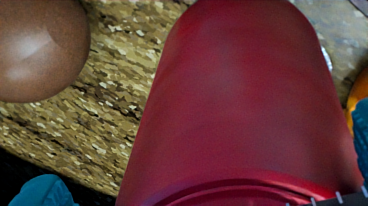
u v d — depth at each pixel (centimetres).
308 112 17.9
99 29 44.8
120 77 46.6
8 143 54.3
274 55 21.1
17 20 39.8
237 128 16.2
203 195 14.3
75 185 54.7
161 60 25.6
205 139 16.0
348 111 39.8
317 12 39.1
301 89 19.2
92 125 50.2
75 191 55.1
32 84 41.2
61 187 15.4
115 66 46.2
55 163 53.9
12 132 53.4
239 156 14.9
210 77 19.6
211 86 18.9
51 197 14.7
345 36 39.5
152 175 15.7
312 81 20.5
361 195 6.9
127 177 17.5
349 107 39.9
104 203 54.9
